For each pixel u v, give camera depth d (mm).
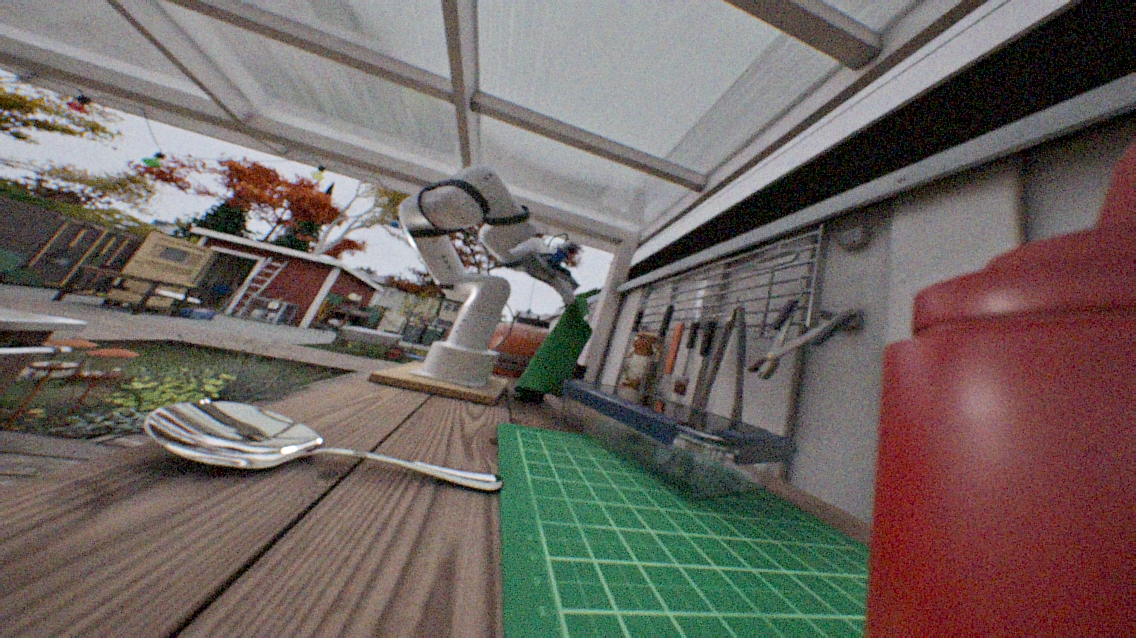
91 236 4807
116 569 88
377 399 314
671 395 815
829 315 494
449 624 92
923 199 439
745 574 144
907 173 438
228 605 84
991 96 773
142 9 838
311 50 861
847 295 505
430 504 151
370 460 183
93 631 72
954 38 739
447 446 229
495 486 176
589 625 99
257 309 6183
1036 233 339
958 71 712
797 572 155
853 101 947
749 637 108
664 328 861
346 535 119
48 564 85
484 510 156
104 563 89
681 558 146
